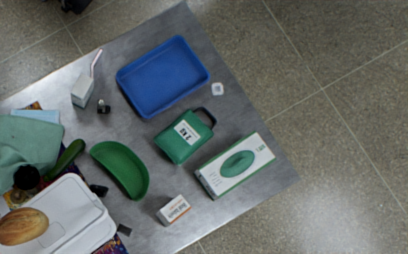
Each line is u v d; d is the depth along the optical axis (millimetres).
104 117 1444
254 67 2377
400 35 2390
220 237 2282
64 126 1441
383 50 2382
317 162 2320
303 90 2361
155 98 1446
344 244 2275
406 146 2326
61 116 1445
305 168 2317
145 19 2409
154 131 1438
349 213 2291
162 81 1452
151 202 1413
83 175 1424
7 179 1365
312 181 2310
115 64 1462
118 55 1465
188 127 1377
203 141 1399
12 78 2379
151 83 1451
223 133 1435
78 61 1464
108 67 1461
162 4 2417
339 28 2396
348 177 2311
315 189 2305
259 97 2359
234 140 1433
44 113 1439
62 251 1114
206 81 1418
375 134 2334
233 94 1449
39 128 1431
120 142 1435
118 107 1447
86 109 1447
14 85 2375
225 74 1456
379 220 2286
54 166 1393
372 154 2323
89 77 1365
